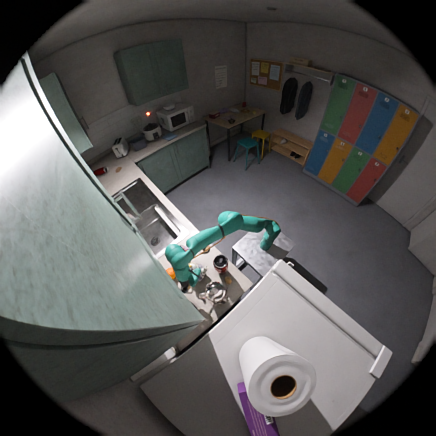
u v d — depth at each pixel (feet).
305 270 5.904
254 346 0.912
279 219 7.402
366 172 6.086
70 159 0.835
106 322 0.247
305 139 9.013
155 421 0.694
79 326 0.174
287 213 7.570
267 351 0.705
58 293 0.180
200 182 9.152
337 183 7.782
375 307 4.504
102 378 0.407
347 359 0.931
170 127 6.856
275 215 7.547
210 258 3.476
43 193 0.334
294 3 2.205
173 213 4.254
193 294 3.038
